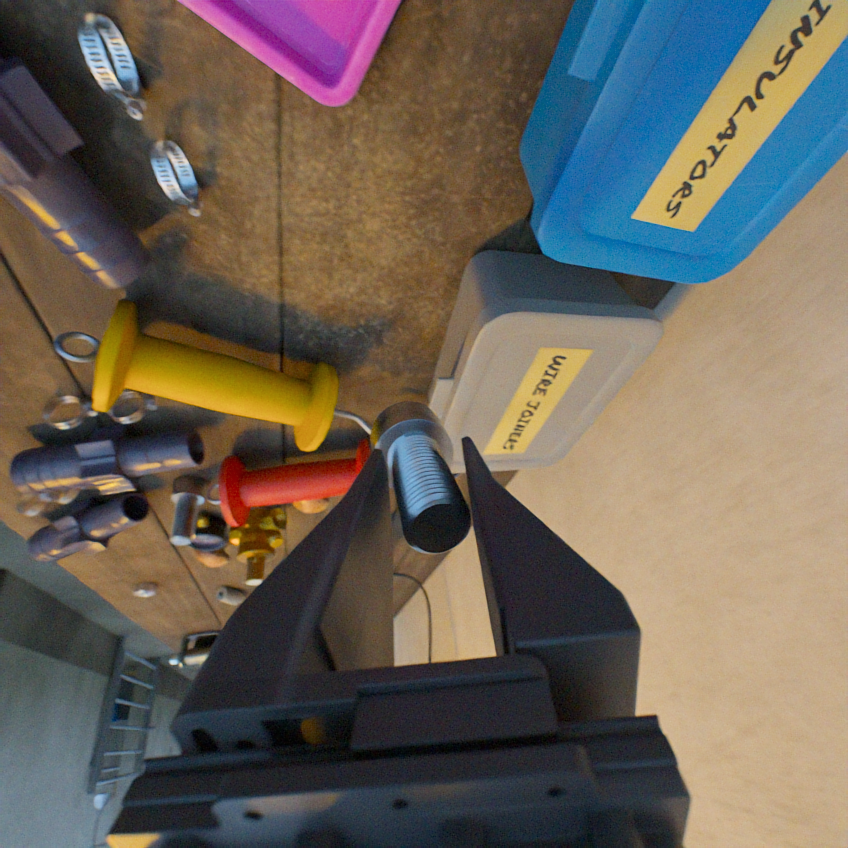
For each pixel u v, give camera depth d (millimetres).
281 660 72
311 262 264
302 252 257
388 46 185
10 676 2536
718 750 293
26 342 276
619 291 271
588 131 156
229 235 241
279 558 675
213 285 265
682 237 205
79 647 3362
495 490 107
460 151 225
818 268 241
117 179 209
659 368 346
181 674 6476
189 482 432
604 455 407
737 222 203
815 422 241
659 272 217
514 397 292
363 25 165
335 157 217
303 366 336
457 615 762
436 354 351
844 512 228
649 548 353
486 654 646
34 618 2770
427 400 400
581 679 71
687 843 315
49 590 2870
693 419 316
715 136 167
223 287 267
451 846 54
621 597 73
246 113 196
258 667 71
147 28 168
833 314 234
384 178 230
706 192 187
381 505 129
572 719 76
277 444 418
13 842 2499
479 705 62
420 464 132
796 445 250
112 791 5914
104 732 3697
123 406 339
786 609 254
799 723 247
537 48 194
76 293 254
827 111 167
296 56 171
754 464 273
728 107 159
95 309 265
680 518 325
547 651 68
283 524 501
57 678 3051
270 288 274
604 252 202
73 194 182
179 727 67
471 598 704
